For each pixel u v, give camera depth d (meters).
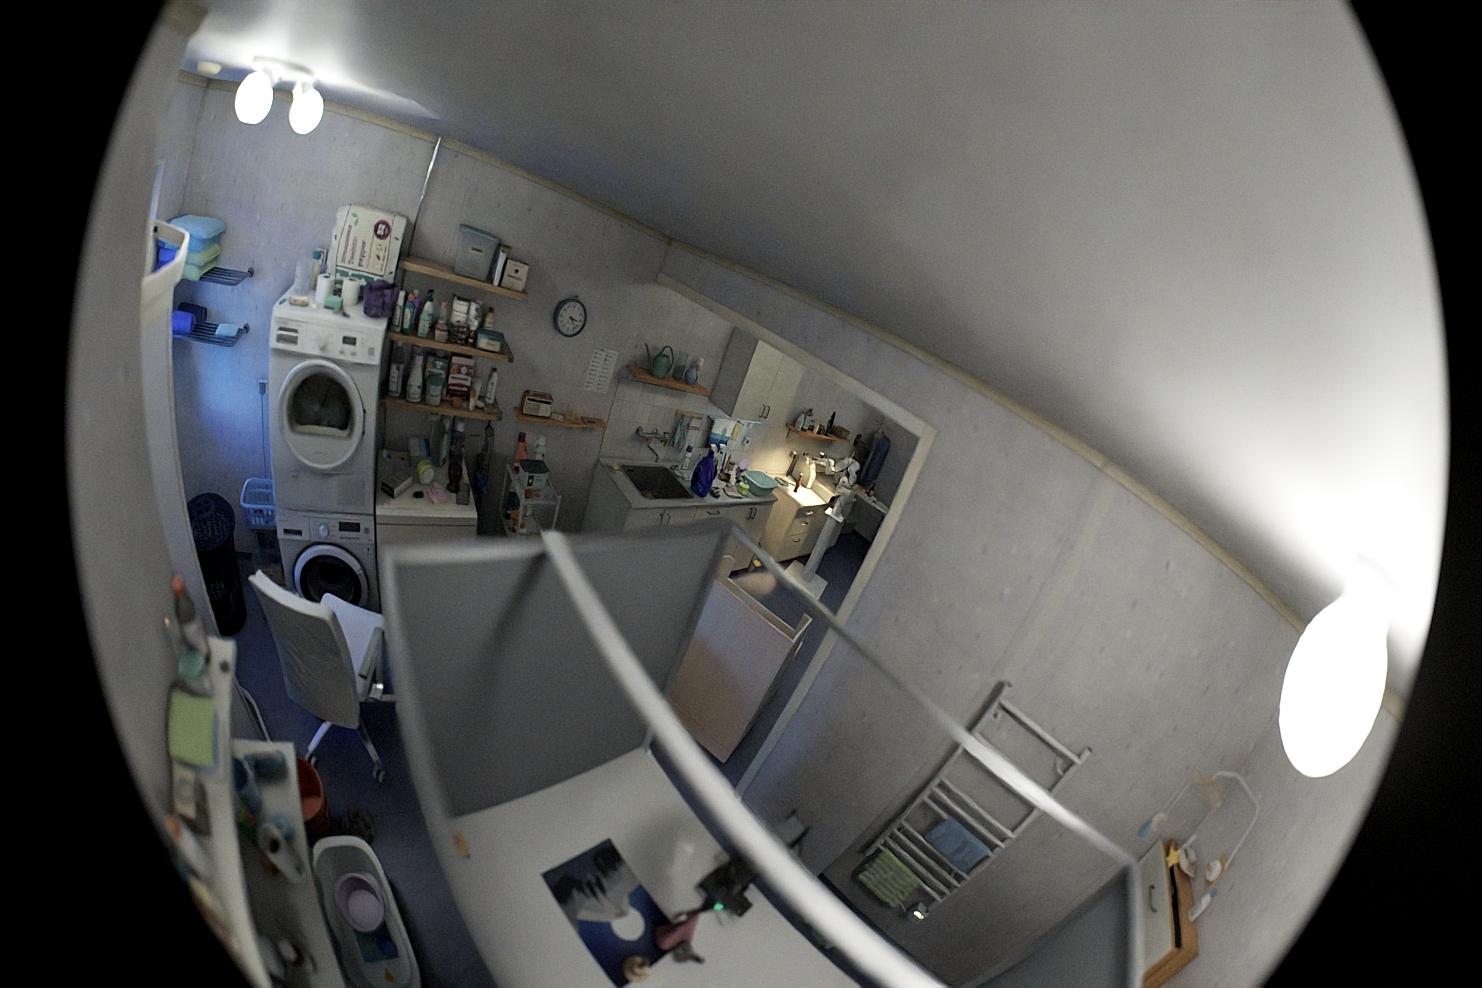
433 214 1.714
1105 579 1.180
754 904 1.033
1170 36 0.070
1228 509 0.510
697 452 4.024
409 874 0.833
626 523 2.920
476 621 0.715
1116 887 0.418
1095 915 0.409
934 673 1.534
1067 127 0.170
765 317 2.283
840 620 1.836
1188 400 0.335
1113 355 0.419
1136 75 0.102
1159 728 0.900
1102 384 0.553
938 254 0.531
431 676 0.656
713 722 2.283
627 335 2.992
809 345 2.084
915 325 1.245
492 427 2.386
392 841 0.898
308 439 1.137
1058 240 0.292
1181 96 0.089
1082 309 0.377
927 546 1.623
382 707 1.394
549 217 2.232
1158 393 0.398
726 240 1.624
